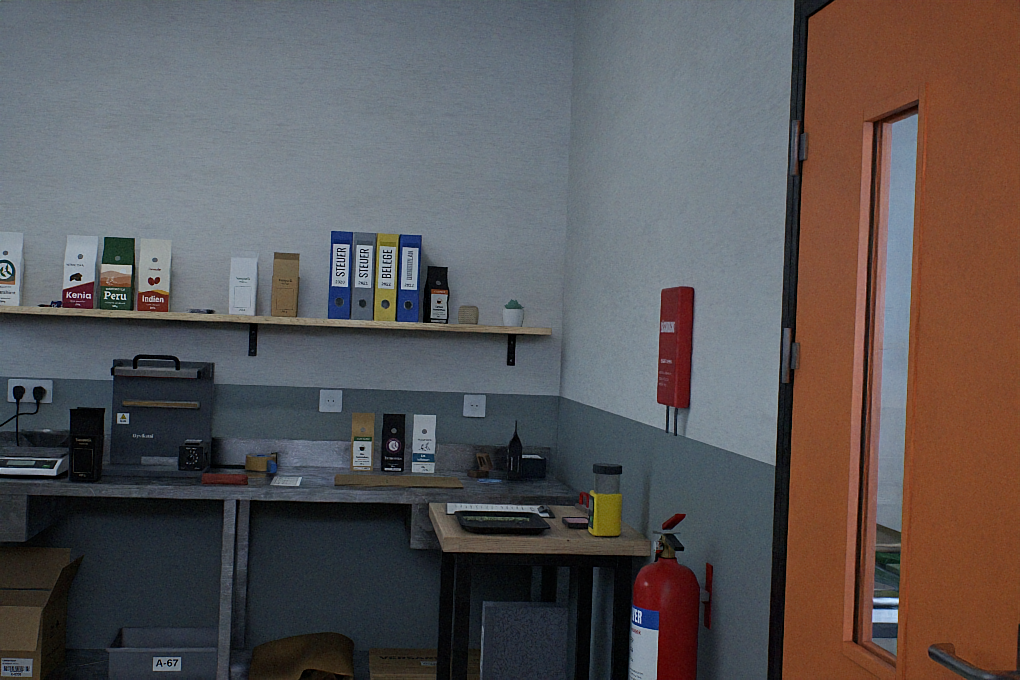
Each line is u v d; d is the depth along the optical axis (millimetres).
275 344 4792
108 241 4591
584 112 4618
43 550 4485
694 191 3050
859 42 2067
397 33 4843
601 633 3936
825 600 2115
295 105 4797
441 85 4864
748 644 2507
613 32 4135
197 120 4754
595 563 3358
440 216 4866
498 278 4894
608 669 3812
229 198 4769
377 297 4584
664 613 2706
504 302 4897
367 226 4832
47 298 4690
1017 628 1511
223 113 4765
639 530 3480
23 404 4681
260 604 4788
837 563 2070
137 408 4429
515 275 4902
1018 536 1517
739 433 2619
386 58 4838
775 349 2416
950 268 1718
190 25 4749
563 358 4861
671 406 3044
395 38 4842
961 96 1707
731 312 2709
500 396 4896
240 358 4776
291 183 4797
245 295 4601
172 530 4748
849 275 2068
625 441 3703
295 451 4782
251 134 4778
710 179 2914
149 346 4735
